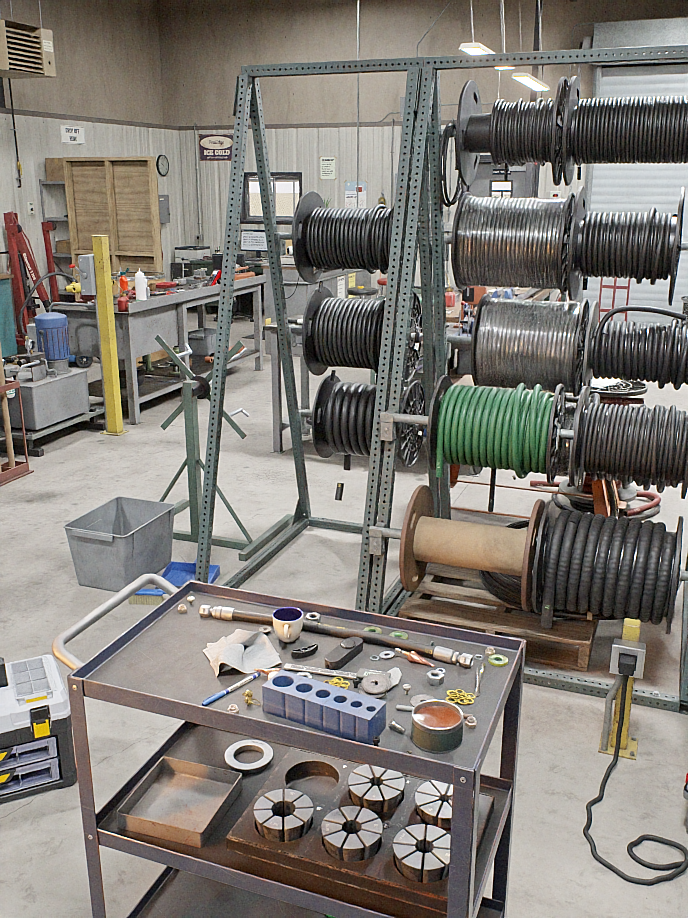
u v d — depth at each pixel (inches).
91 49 435.14
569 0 405.59
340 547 178.28
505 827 78.65
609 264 139.46
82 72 431.05
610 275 141.75
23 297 365.10
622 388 188.21
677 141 127.12
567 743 116.31
